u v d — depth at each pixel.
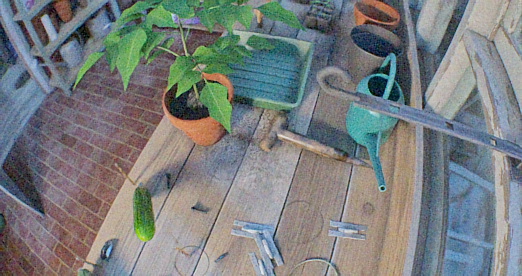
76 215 1.435
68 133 1.808
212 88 0.394
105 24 2.249
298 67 0.814
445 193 0.523
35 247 1.268
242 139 0.676
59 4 1.656
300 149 0.657
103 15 2.169
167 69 2.152
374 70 0.682
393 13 0.796
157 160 0.644
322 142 0.637
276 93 0.751
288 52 0.835
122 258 0.504
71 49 1.952
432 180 0.543
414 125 0.543
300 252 0.520
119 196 0.588
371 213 0.560
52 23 1.648
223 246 0.529
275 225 0.554
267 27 0.915
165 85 2.042
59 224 1.391
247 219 0.562
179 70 0.412
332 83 0.780
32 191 1.506
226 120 0.387
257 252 0.522
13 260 1.169
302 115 0.714
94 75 2.164
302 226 0.552
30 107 1.991
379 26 0.715
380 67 0.658
